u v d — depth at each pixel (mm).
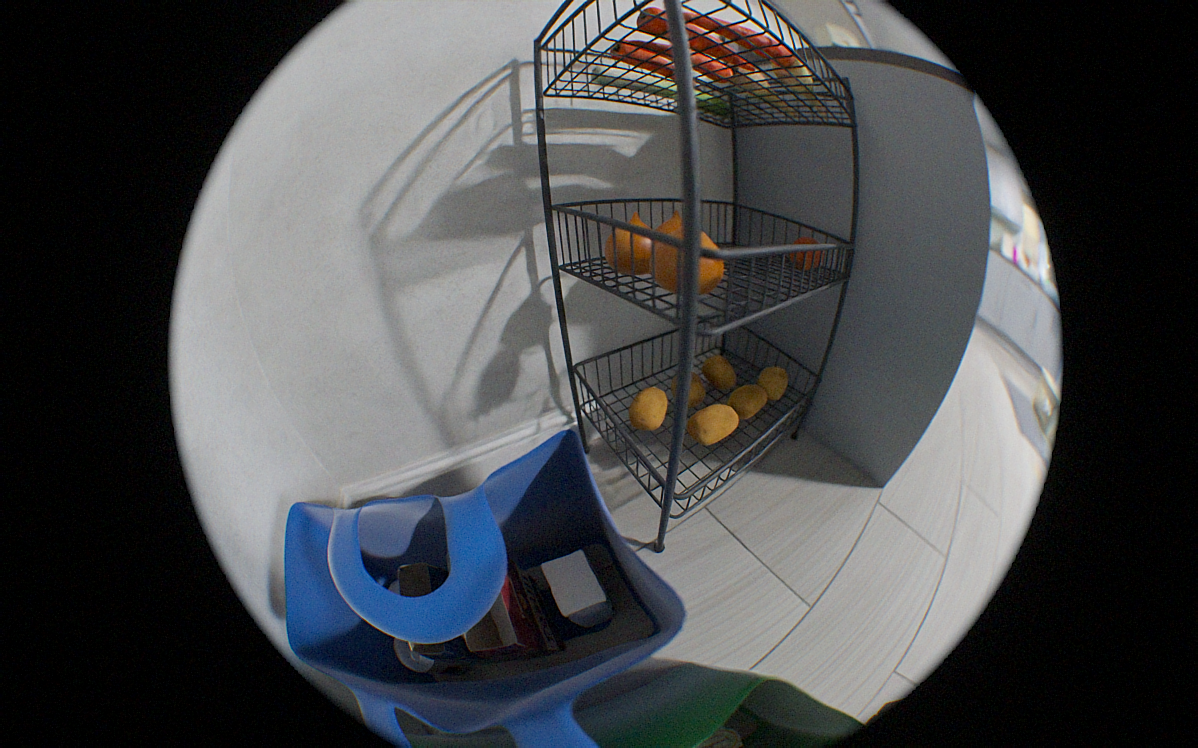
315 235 202
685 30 80
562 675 158
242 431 108
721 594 316
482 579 169
